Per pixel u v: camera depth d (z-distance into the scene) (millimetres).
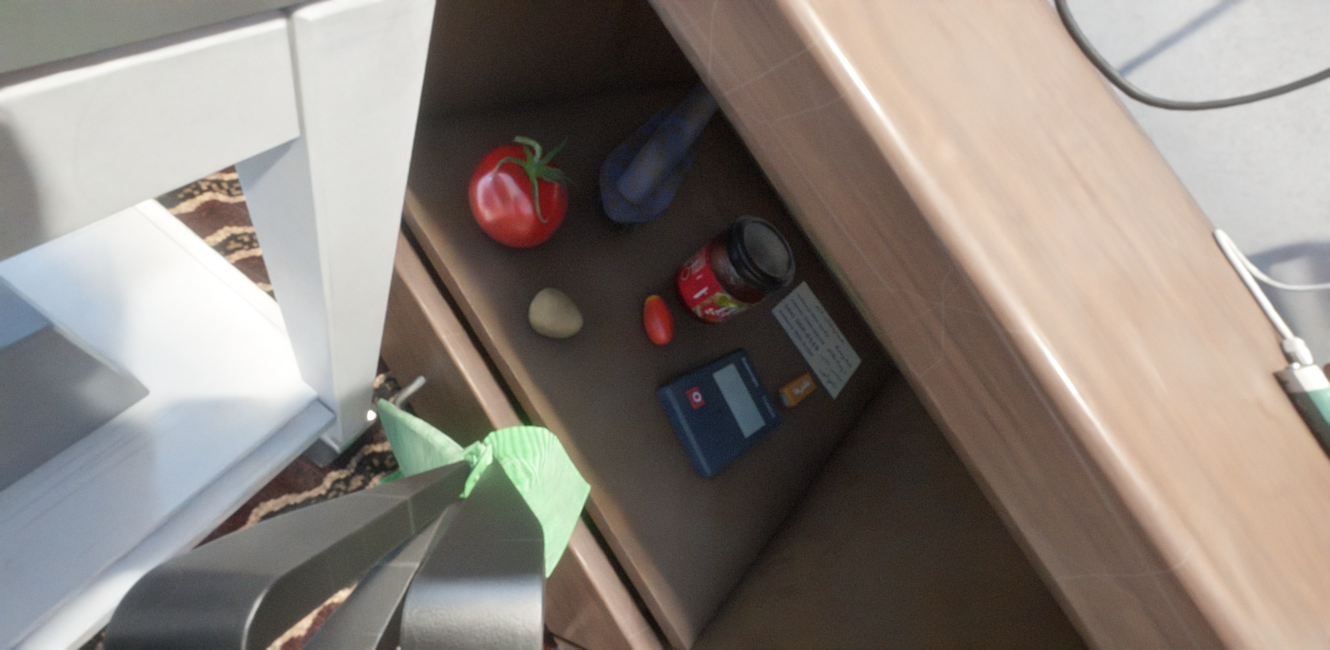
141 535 224
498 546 77
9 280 233
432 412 396
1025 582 195
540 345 307
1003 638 179
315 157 95
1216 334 161
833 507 330
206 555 71
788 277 326
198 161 75
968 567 218
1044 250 96
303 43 73
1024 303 79
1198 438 101
